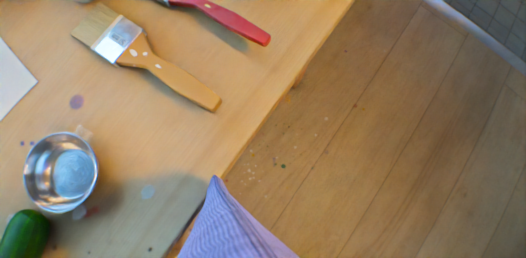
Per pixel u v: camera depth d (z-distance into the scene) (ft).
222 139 1.052
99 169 1.002
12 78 1.035
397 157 3.657
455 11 4.131
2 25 1.075
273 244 0.320
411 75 3.883
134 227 0.975
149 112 1.052
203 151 1.039
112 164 1.008
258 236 0.328
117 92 1.057
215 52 1.112
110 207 0.981
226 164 1.036
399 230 3.489
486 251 3.507
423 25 4.046
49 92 1.039
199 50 1.109
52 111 1.027
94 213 0.973
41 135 1.008
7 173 0.973
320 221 3.447
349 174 3.576
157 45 1.102
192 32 1.121
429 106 3.818
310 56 1.139
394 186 3.586
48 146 0.964
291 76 1.115
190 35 1.118
